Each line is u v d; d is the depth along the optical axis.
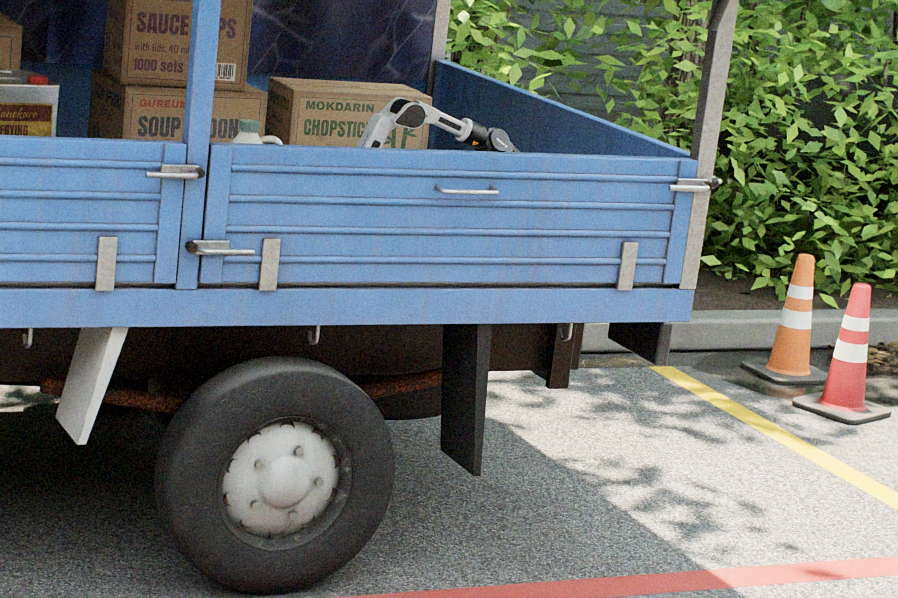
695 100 8.137
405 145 5.873
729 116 8.040
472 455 4.879
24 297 4.259
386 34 6.164
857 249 8.477
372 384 5.069
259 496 4.696
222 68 5.511
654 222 4.883
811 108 8.314
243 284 4.499
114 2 5.498
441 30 6.270
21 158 4.169
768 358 7.515
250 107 5.579
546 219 4.751
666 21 8.086
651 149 5.112
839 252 7.958
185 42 5.454
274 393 4.617
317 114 5.744
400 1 6.135
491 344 5.286
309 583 4.806
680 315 4.993
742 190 8.034
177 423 4.629
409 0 6.147
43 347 4.761
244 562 4.703
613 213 4.826
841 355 6.852
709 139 4.884
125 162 4.265
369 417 4.745
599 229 4.822
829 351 7.633
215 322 4.462
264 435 4.678
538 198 4.727
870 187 8.189
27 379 4.765
